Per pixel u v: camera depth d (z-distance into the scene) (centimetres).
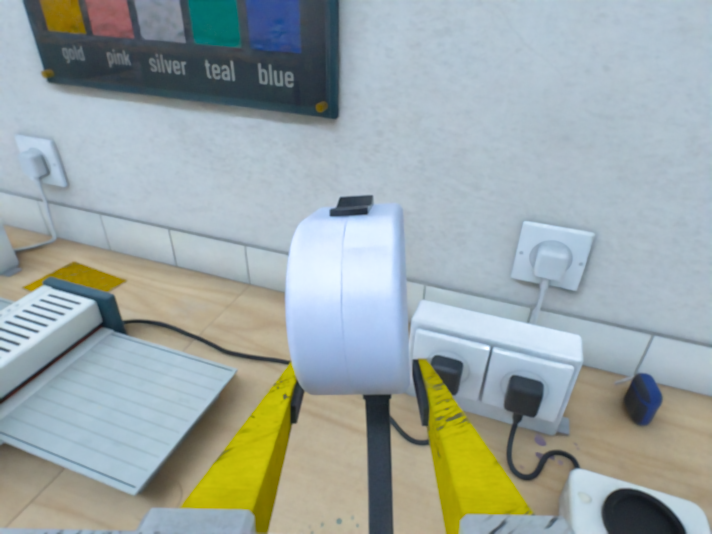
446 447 11.5
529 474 50.0
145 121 70.7
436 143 57.3
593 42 46.9
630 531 40.6
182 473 49.4
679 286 56.0
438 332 52.6
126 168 76.8
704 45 44.1
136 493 43.6
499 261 62.4
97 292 61.7
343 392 14.2
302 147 63.9
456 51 51.5
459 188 59.2
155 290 77.3
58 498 46.7
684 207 51.5
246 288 78.7
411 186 61.3
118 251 86.7
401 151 59.4
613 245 56.2
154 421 50.4
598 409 58.6
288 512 46.2
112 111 71.9
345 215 14.8
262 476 10.3
